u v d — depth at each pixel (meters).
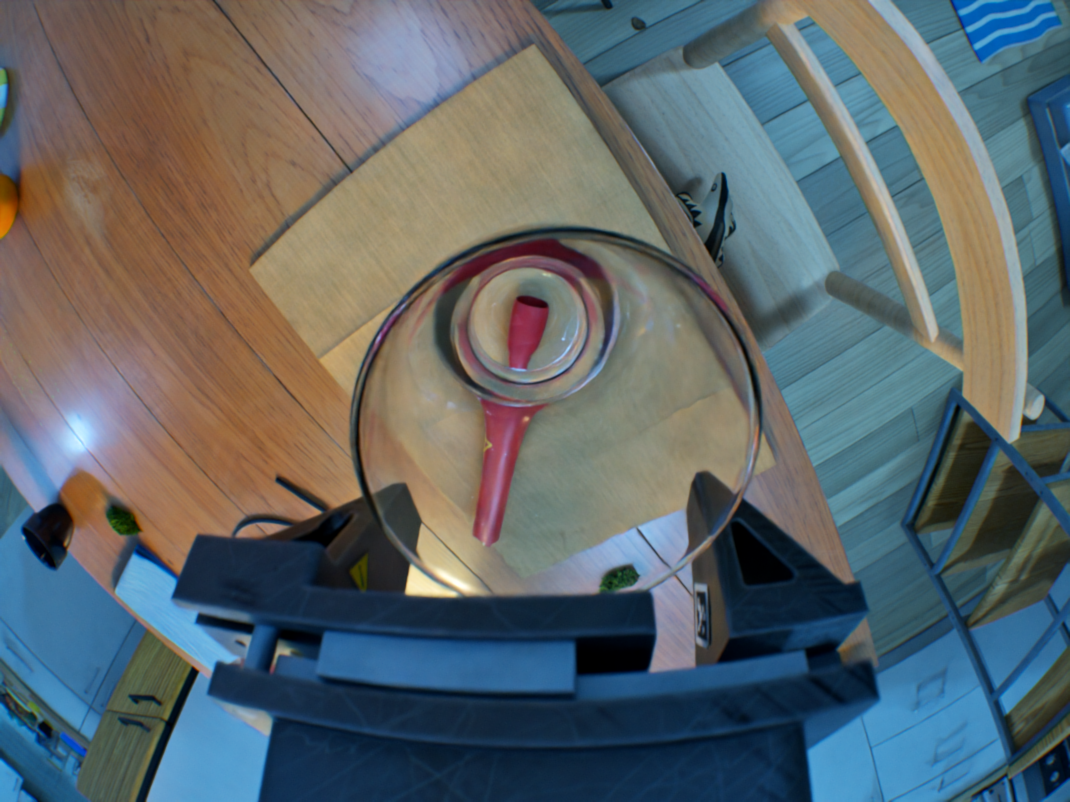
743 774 0.054
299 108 0.274
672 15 0.792
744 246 0.584
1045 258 0.904
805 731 0.062
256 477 0.420
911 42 0.177
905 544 1.421
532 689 0.067
